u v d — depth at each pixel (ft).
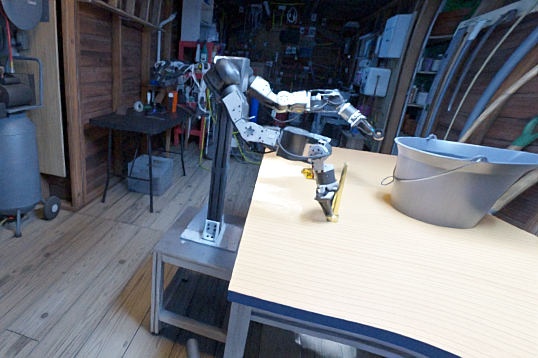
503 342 1.913
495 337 1.930
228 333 2.238
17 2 5.901
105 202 8.880
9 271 5.851
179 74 9.659
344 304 2.016
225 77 3.305
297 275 2.276
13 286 5.483
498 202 6.124
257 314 2.130
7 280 5.615
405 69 11.567
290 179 4.204
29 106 6.705
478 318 2.034
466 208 3.045
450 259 2.609
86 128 8.557
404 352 1.911
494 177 2.901
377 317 1.919
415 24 11.789
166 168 9.683
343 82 21.541
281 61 23.578
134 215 8.265
